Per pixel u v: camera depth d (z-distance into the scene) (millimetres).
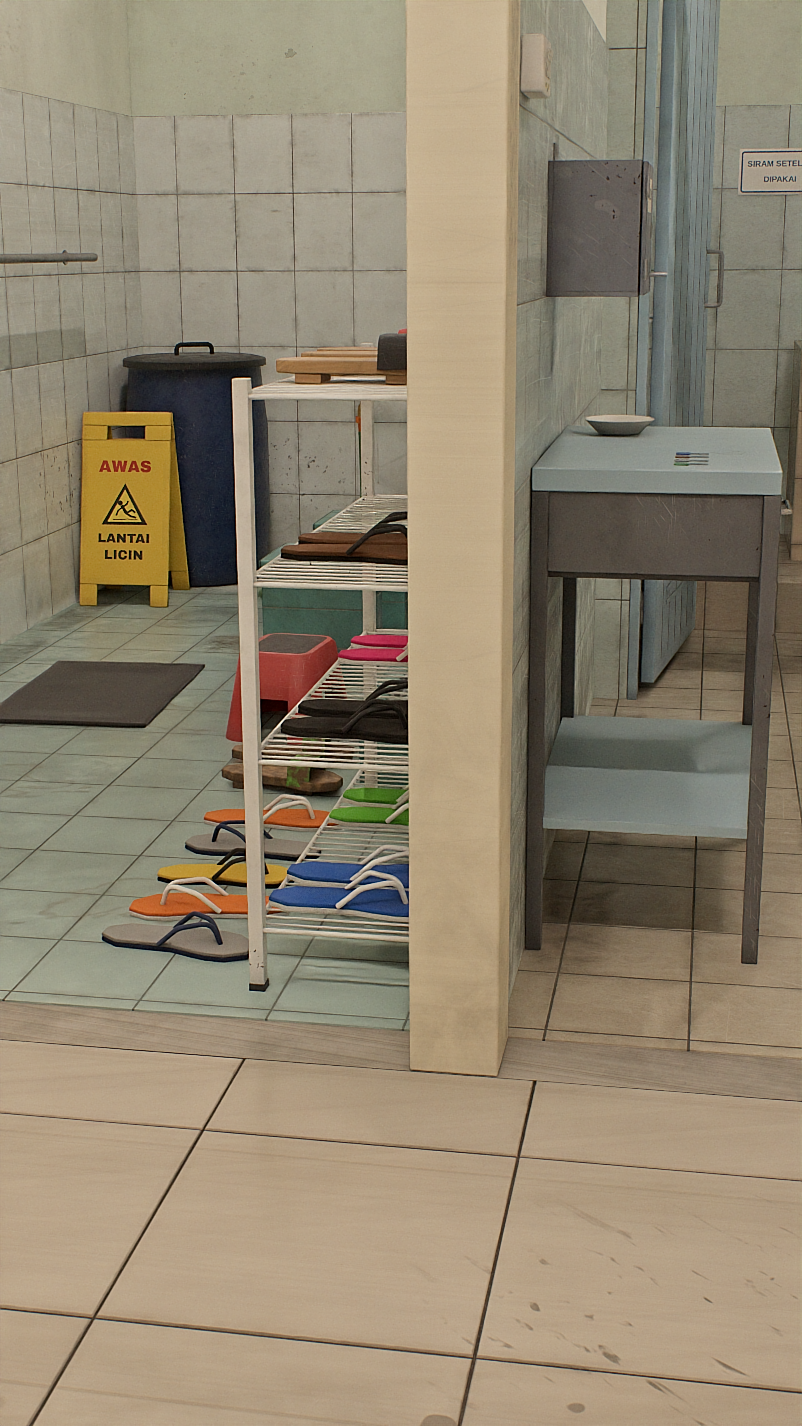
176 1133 2160
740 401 5623
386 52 5542
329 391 2396
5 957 2692
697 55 4166
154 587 5304
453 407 2082
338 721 2616
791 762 3689
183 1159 2100
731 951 2702
